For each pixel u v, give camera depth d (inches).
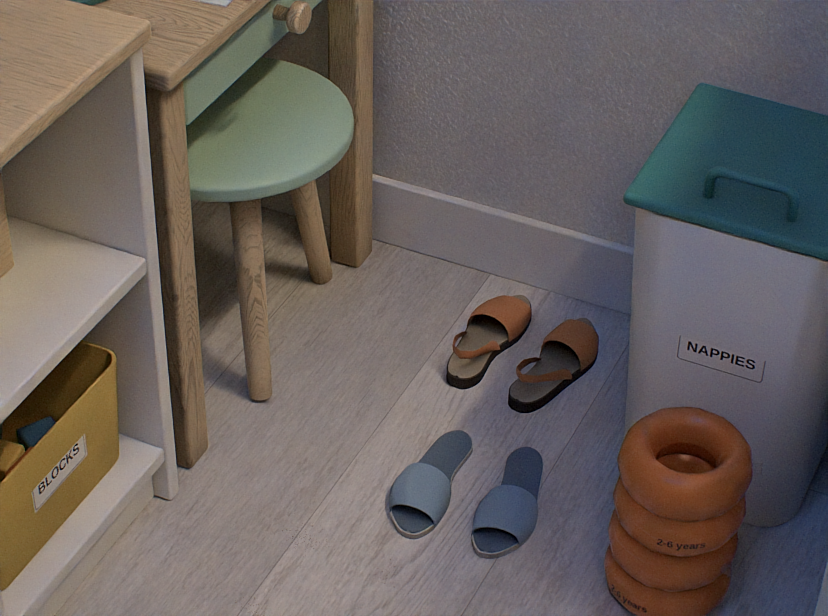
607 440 78.27
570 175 82.48
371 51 81.26
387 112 84.99
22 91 58.07
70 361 71.10
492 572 72.16
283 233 89.54
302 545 73.15
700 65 76.29
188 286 71.35
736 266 66.64
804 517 74.72
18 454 70.24
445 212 86.25
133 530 73.61
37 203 68.24
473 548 73.12
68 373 71.52
